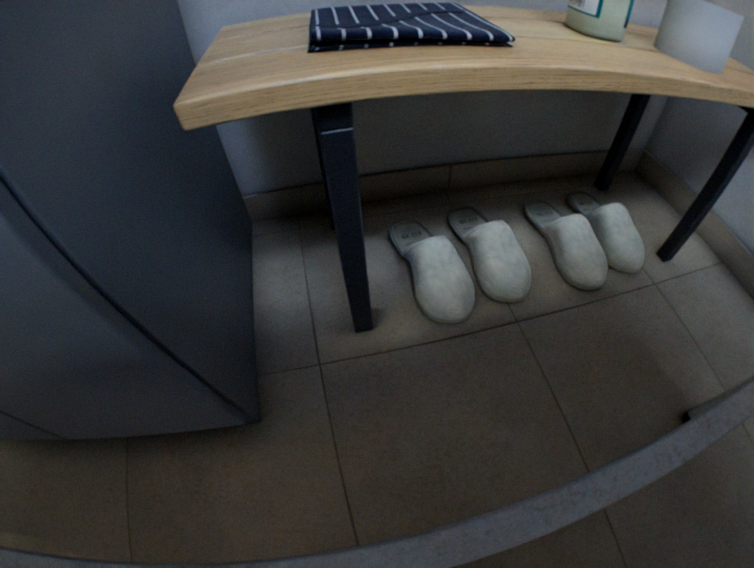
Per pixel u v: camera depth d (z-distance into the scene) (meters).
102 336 0.218
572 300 0.627
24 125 0.137
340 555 0.223
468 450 0.466
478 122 0.707
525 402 0.509
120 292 0.228
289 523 0.401
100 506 0.386
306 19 0.398
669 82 0.297
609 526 0.373
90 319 0.201
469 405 0.511
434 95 0.639
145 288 0.267
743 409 0.270
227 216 0.574
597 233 0.706
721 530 0.328
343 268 0.452
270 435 0.483
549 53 0.294
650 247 0.711
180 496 0.415
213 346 0.394
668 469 0.246
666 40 0.350
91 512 0.377
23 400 0.275
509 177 0.840
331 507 0.418
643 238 0.729
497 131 0.735
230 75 0.261
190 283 0.368
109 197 0.231
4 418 0.306
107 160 0.231
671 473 0.408
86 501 0.387
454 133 0.719
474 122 0.706
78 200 0.191
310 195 0.758
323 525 0.401
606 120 0.758
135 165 0.277
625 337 0.571
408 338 0.588
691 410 0.442
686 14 0.301
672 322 0.584
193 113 0.241
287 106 0.258
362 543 0.386
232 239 0.582
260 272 0.684
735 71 0.379
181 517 0.394
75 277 0.183
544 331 0.588
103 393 0.290
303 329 0.602
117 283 0.227
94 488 0.403
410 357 0.566
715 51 0.310
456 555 0.221
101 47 0.214
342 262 0.443
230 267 0.538
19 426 0.333
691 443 0.258
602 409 0.491
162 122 0.345
